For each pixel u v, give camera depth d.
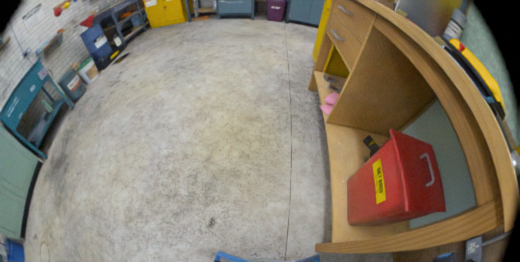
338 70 1.146
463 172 0.295
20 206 0.547
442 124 0.435
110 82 1.503
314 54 1.469
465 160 0.288
